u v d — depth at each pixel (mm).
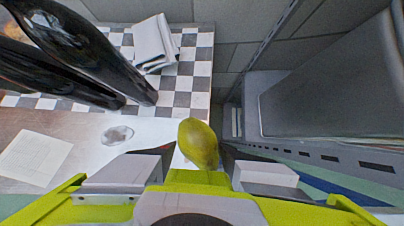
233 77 702
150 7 369
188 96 325
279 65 574
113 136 324
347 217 61
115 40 399
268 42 438
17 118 366
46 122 355
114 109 318
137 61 281
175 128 310
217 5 346
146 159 81
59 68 195
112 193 56
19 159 335
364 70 225
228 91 906
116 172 68
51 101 367
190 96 324
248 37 436
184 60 353
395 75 199
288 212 59
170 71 350
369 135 218
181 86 334
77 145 329
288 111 370
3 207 1233
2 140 353
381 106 205
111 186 60
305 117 315
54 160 325
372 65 218
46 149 335
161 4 358
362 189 970
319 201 270
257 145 405
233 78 713
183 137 124
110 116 339
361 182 979
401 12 202
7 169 332
